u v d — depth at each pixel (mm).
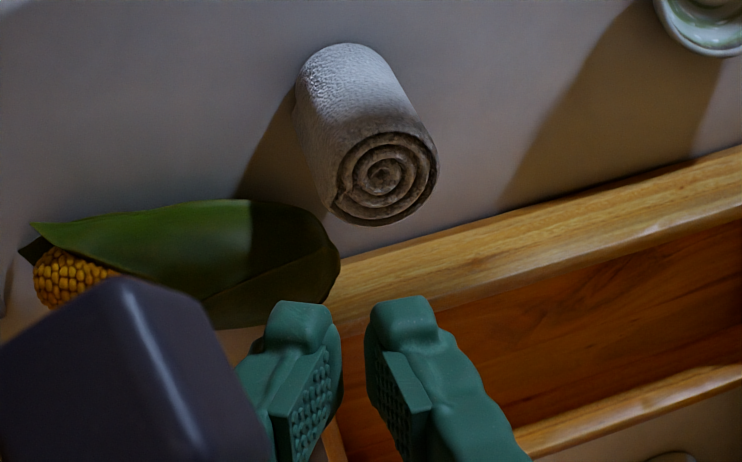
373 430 560
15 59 385
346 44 414
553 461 641
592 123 479
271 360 234
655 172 500
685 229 466
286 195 460
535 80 455
